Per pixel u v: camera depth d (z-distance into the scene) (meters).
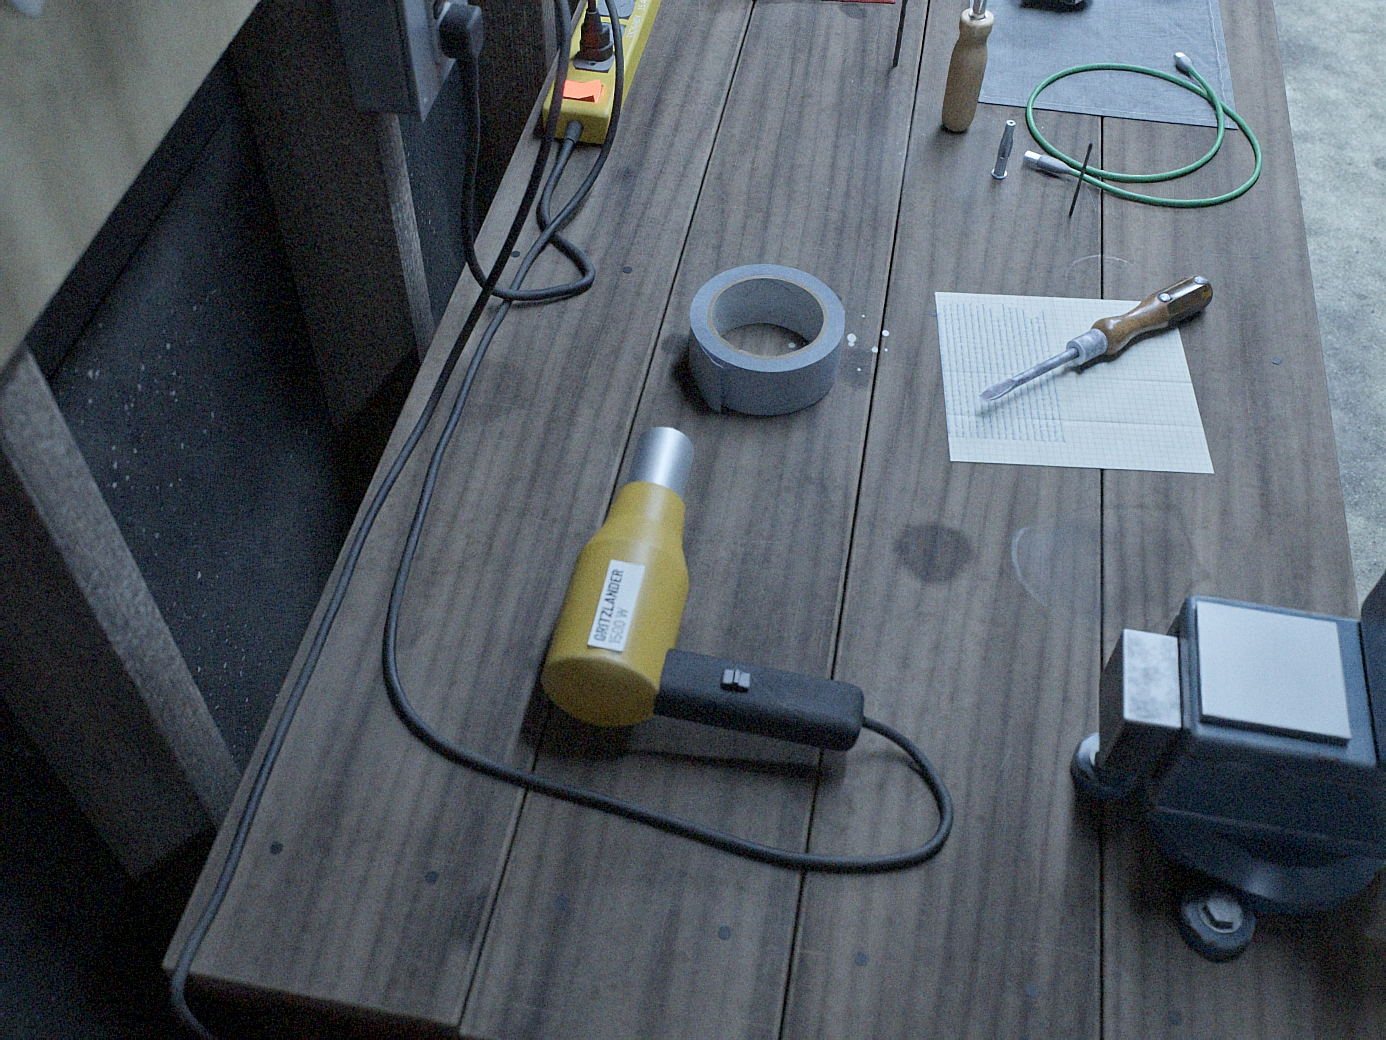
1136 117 1.204
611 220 1.108
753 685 0.785
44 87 0.521
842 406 0.985
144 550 0.873
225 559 0.993
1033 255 1.090
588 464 0.947
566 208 1.089
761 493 0.933
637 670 0.769
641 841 0.774
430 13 0.839
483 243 1.088
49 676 0.715
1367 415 2.225
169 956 0.729
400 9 0.798
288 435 1.071
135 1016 0.965
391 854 0.767
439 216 1.352
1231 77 1.247
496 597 0.876
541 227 1.101
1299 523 0.925
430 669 0.842
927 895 0.757
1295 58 2.853
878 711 0.829
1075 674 0.848
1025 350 1.022
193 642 0.965
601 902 0.751
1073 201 1.111
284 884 0.755
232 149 0.904
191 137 0.852
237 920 0.742
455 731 0.816
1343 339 2.334
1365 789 0.689
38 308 0.540
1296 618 0.721
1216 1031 0.714
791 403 0.971
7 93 0.500
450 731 0.816
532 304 1.045
